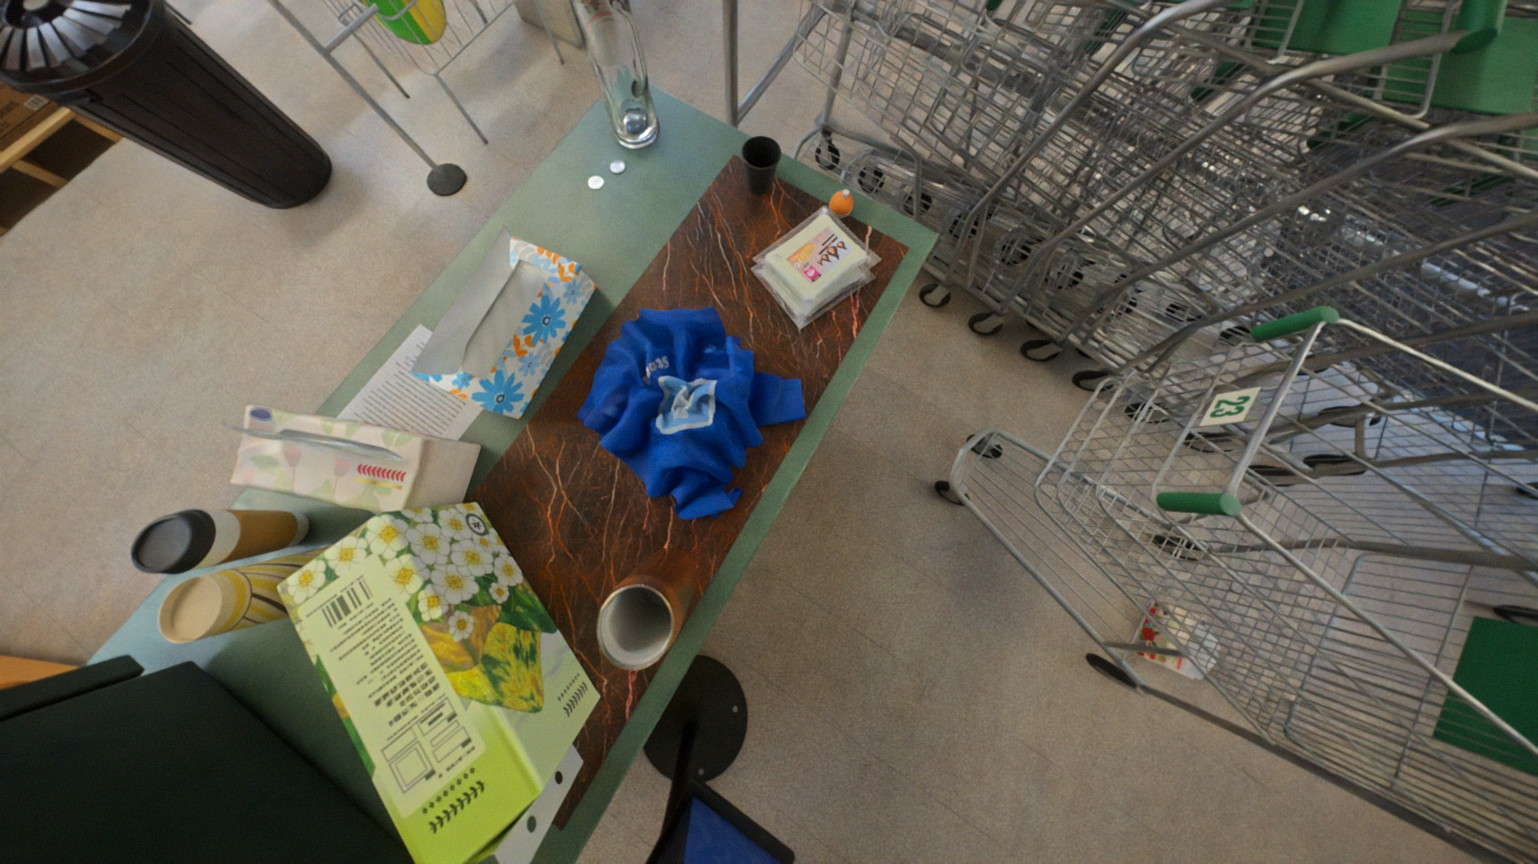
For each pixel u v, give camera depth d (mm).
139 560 349
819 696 1203
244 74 1761
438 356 406
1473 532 1159
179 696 380
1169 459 576
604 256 544
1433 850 1122
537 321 460
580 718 371
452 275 536
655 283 534
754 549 455
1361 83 1783
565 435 484
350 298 1506
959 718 1191
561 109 1726
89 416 1392
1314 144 678
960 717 1192
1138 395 845
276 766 376
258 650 427
